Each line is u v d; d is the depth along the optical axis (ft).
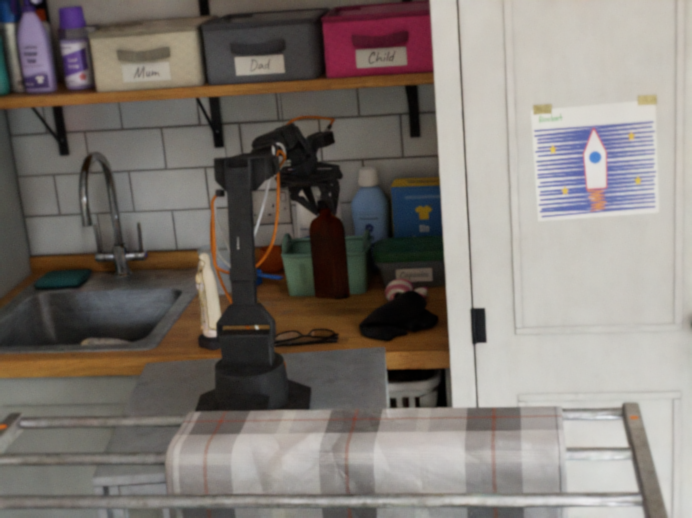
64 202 9.672
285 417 3.581
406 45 8.091
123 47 8.362
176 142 9.378
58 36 8.983
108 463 3.465
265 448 3.398
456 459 3.292
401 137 9.135
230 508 3.411
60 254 9.844
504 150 6.600
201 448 3.430
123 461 3.454
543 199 6.658
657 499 2.944
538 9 6.331
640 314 6.799
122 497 3.200
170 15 9.084
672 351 6.845
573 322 6.870
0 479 8.349
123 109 9.349
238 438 3.463
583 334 6.885
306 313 8.369
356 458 3.337
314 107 9.136
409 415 3.523
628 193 6.582
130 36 8.332
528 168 6.615
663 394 6.923
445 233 6.788
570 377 6.982
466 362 7.026
